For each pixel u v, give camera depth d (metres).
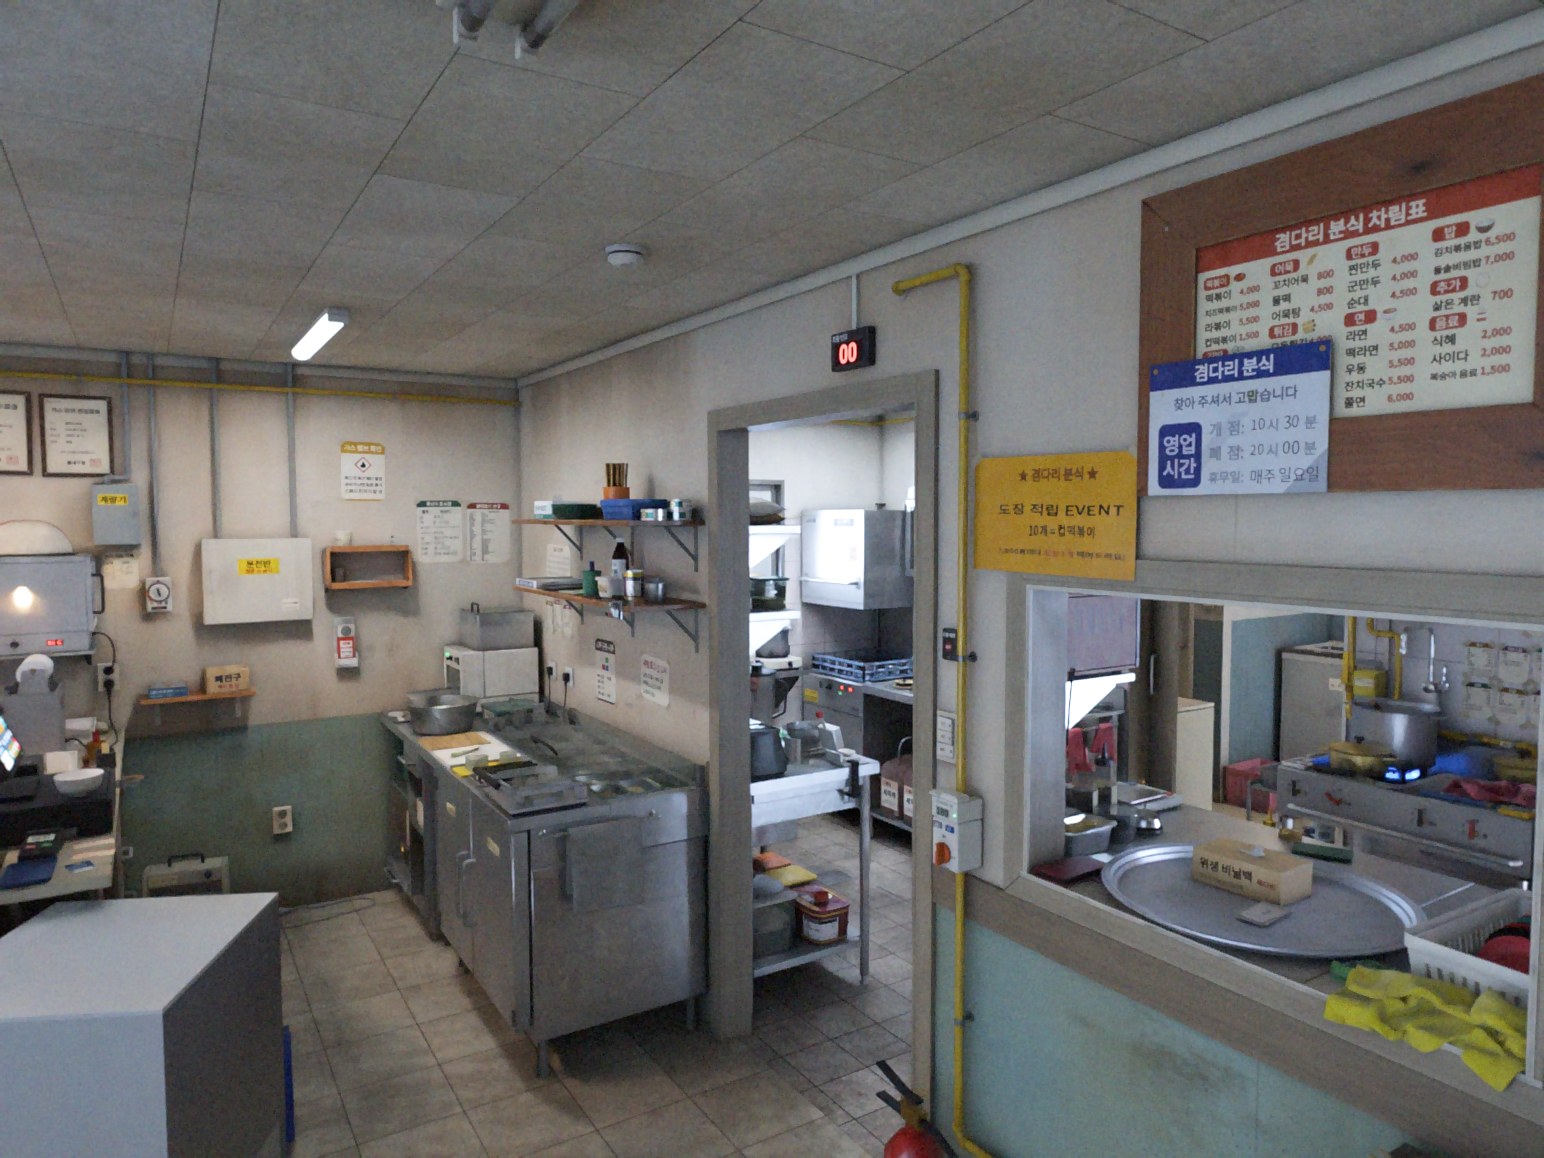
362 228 2.329
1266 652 6.292
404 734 4.232
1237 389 1.688
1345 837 3.858
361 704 4.629
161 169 1.928
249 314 3.322
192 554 4.238
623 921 3.247
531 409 4.809
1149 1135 1.921
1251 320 1.677
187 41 1.407
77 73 1.508
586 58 1.463
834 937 3.712
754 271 2.753
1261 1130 1.724
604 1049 3.313
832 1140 2.829
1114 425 1.937
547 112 1.660
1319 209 1.566
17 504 3.913
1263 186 1.642
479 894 3.363
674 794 3.326
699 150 1.835
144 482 4.134
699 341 3.353
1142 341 1.849
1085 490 1.980
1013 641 2.161
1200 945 1.792
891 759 5.564
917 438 2.404
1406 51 1.449
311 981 3.803
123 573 4.109
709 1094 3.055
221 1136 2.181
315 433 4.472
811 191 2.071
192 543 4.236
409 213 2.214
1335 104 1.549
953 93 1.589
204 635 4.276
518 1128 2.888
